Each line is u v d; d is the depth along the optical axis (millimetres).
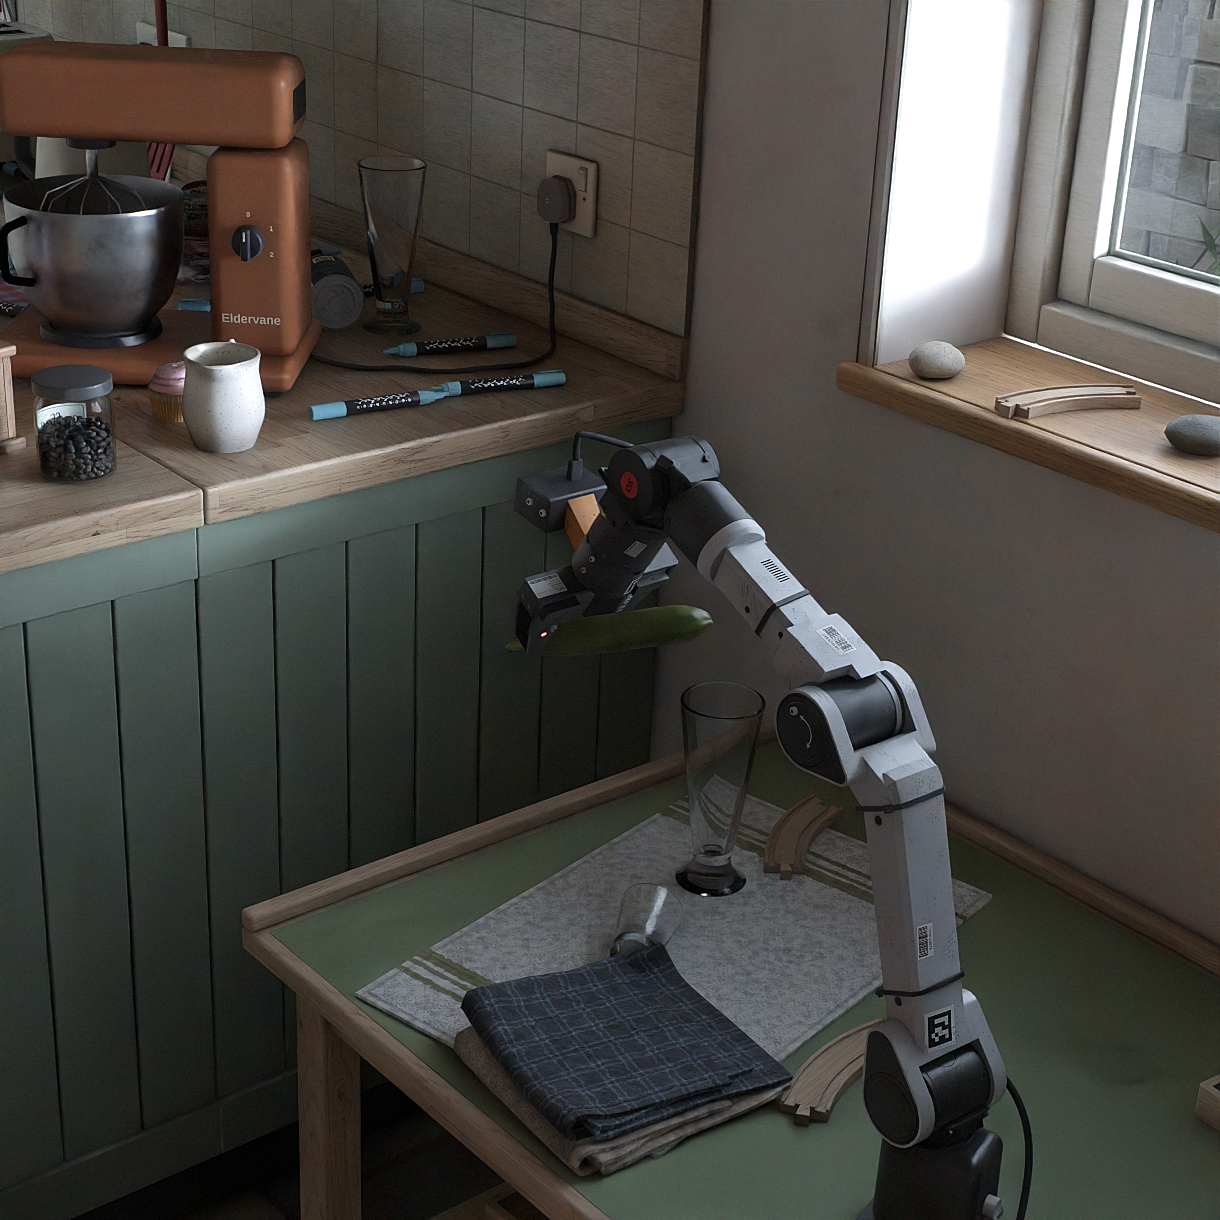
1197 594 1932
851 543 2263
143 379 2274
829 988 1931
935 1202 1606
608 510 1712
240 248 2228
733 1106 1757
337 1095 2037
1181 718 1979
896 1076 1569
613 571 1753
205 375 2086
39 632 2002
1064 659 2072
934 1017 1575
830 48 2122
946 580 2169
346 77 2768
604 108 2388
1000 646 2133
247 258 2232
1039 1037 1883
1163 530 1945
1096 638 2035
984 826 2183
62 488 2022
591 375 2401
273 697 2206
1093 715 2060
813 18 2130
